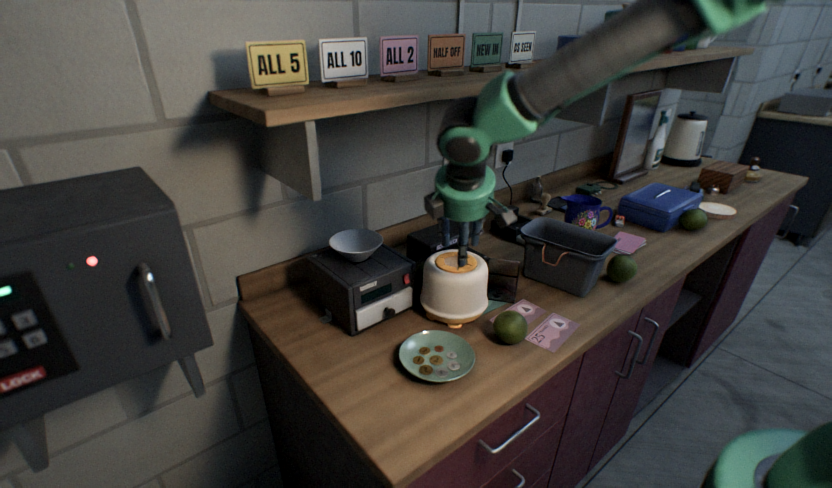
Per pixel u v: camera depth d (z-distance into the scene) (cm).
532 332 96.6
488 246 132.4
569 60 51.0
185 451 116.2
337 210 116.6
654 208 139.1
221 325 108.3
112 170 81.1
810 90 310.6
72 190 71.6
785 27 278.5
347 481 86.7
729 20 42.3
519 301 107.0
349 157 112.5
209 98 85.8
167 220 64.9
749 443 66.4
